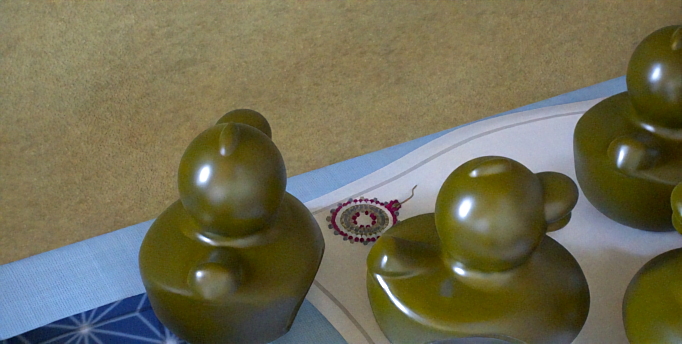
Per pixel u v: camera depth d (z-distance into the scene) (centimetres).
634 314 62.6
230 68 76.5
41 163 74.5
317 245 64.0
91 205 77.5
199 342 62.5
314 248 63.7
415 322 60.7
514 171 60.2
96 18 71.2
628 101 70.9
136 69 73.9
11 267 68.1
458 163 73.9
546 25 85.1
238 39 75.7
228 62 76.3
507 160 60.1
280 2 75.6
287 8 76.0
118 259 68.6
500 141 75.4
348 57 79.7
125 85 74.2
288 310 62.2
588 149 68.7
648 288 62.7
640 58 67.9
